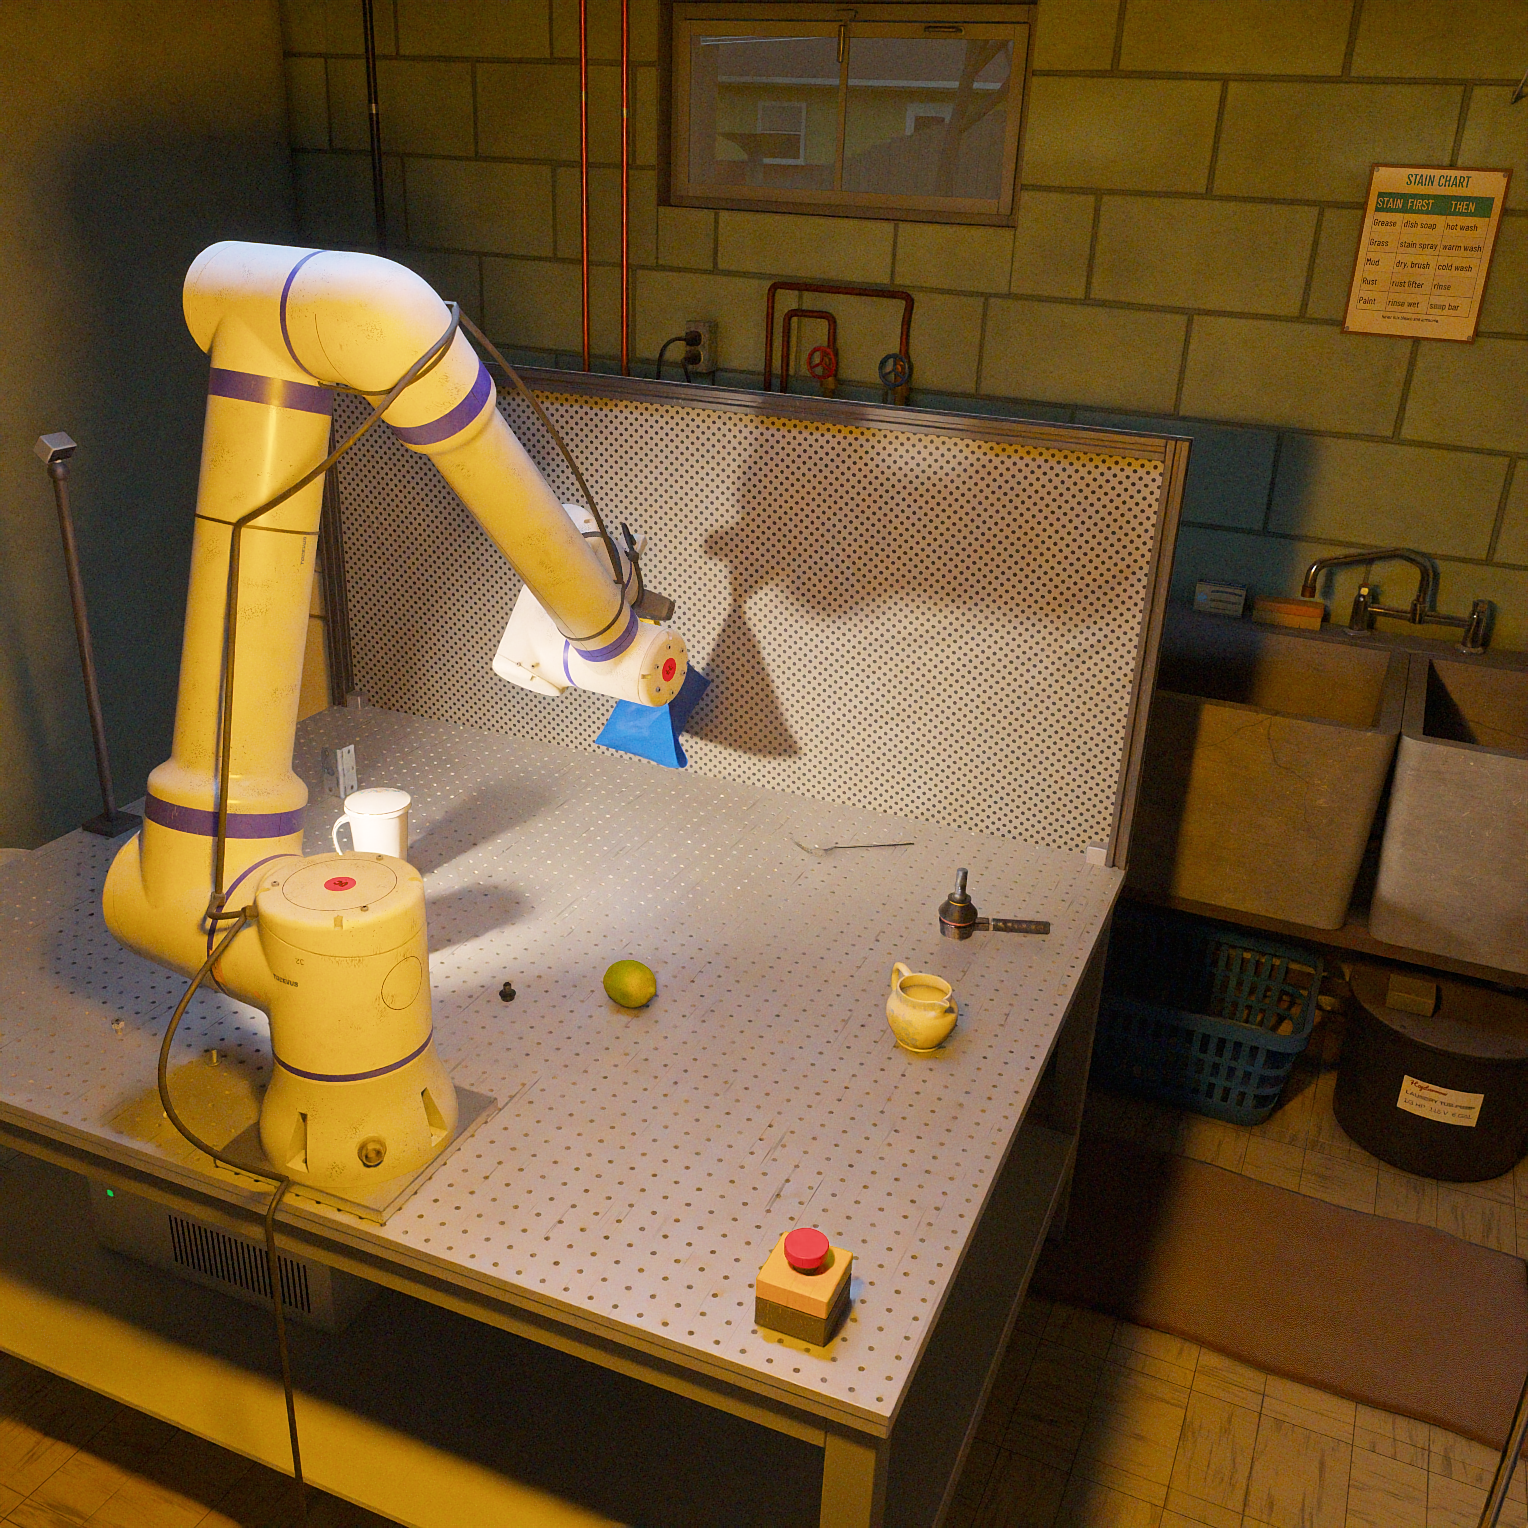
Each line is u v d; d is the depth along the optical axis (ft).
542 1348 6.173
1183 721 7.938
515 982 5.964
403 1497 5.473
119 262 10.135
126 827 7.069
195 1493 6.342
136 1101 5.139
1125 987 10.551
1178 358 9.252
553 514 5.150
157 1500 6.302
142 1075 5.280
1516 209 8.242
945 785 7.451
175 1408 5.807
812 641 7.456
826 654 7.451
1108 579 6.752
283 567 4.682
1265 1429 6.904
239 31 10.702
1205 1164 8.664
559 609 5.469
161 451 10.802
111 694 10.819
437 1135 4.880
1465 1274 7.897
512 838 7.183
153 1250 6.471
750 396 7.014
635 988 5.721
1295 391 9.040
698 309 10.469
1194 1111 9.160
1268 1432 6.888
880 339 10.001
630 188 10.362
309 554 4.772
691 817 7.492
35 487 9.869
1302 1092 9.440
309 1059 4.587
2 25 9.004
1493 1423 6.951
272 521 4.623
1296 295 8.854
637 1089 5.325
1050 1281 7.708
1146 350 9.314
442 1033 5.605
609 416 7.452
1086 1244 7.989
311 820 7.277
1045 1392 7.058
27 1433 6.594
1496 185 8.225
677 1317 4.300
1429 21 8.099
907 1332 4.283
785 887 6.826
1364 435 8.980
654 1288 4.405
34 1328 6.160
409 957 4.601
